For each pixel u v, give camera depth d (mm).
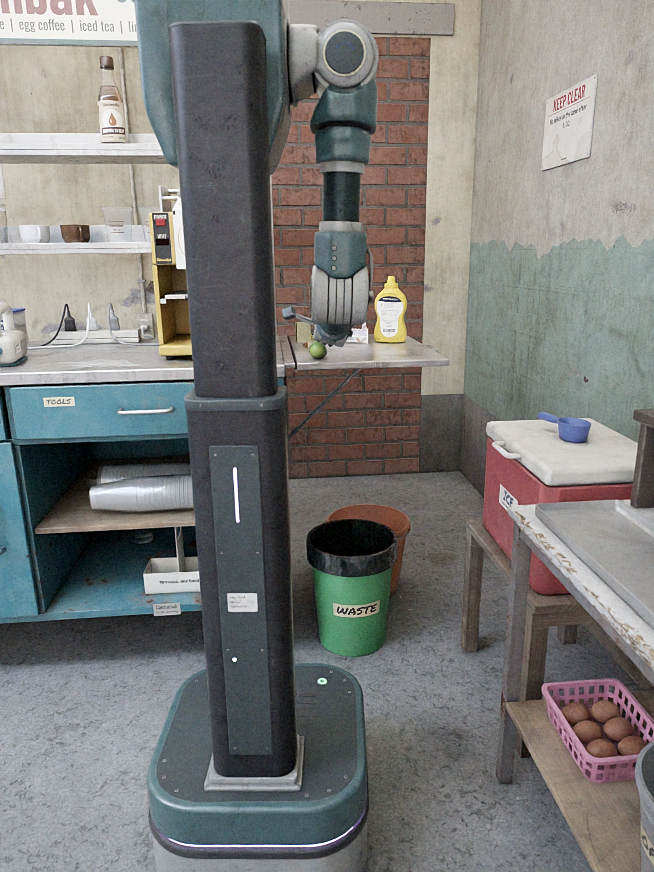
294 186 2882
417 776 1406
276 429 918
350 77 924
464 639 1828
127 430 1528
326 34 915
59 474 1812
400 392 3200
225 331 886
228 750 1066
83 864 1212
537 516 1175
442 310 3109
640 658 825
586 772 1136
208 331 886
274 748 1064
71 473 1921
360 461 3276
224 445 917
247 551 961
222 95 803
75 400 1496
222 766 1078
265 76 839
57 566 1765
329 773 1111
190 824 1050
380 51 2765
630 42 1672
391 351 1726
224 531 953
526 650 1390
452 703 1632
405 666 1780
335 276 1001
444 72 2817
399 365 1583
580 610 1361
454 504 2915
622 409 1778
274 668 1021
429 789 1371
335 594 1760
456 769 1423
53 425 1507
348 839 1083
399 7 2718
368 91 940
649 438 1178
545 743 1209
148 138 1904
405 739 1513
